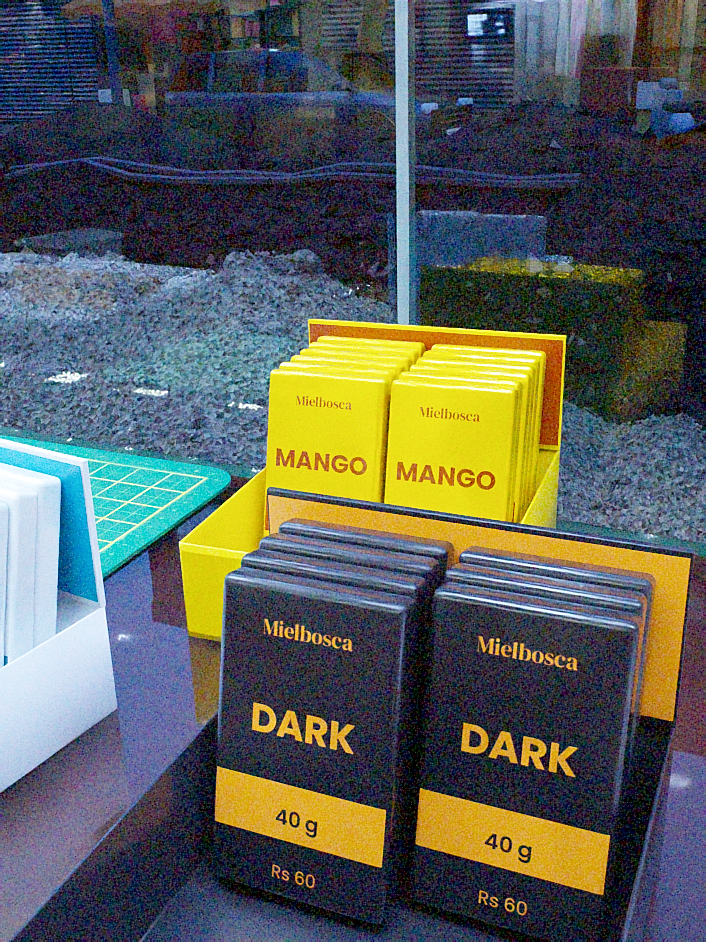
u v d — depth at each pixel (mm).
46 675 413
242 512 549
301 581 328
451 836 329
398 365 544
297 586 324
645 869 300
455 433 510
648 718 351
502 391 500
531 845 319
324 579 333
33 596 412
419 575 334
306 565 337
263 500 573
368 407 524
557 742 311
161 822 337
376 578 328
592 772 308
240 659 334
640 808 367
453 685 321
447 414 510
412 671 328
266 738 334
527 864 320
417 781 350
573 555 340
